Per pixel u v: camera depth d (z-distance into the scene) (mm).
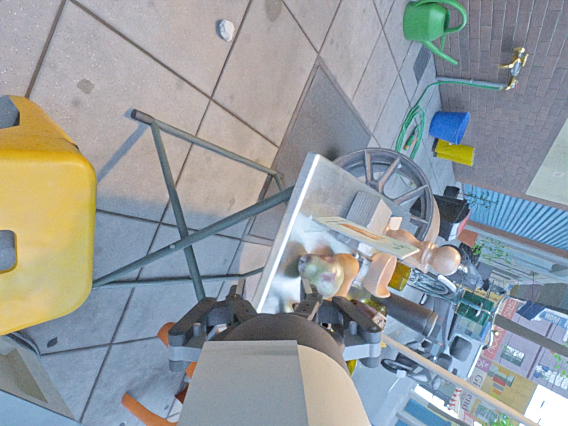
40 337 803
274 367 122
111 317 947
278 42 1084
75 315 856
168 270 1054
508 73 2167
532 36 1792
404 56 1919
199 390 109
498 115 2714
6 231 671
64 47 639
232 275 1319
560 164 3101
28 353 710
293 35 1128
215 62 921
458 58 2224
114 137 773
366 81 1660
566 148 2777
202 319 222
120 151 796
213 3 853
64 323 839
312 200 503
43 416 550
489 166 3888
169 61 815
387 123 2077
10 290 417
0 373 591
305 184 476
